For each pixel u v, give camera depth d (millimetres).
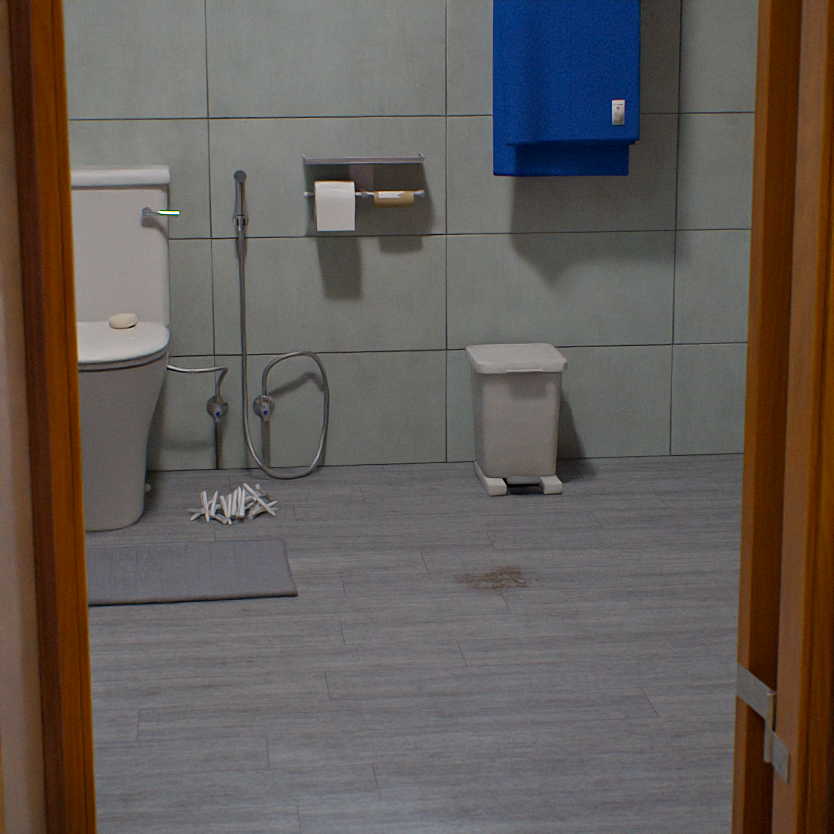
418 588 4209
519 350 5096
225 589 4163
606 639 3885
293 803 3124
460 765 3271
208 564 4358
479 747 3347
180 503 4889
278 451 5226
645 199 5193
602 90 4911
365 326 5181
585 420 5302
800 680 2584
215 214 5076
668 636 3901
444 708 3524
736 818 2912
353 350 5191
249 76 5011
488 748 3342
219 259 5102
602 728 3429
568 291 5222
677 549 4487
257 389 5185
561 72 4895
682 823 3047
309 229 5111
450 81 5070
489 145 5117
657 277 5241
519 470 5003
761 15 2670
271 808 3106
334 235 5121
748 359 2776
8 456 2393
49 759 2466
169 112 5009
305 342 5172
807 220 2541
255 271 5118
